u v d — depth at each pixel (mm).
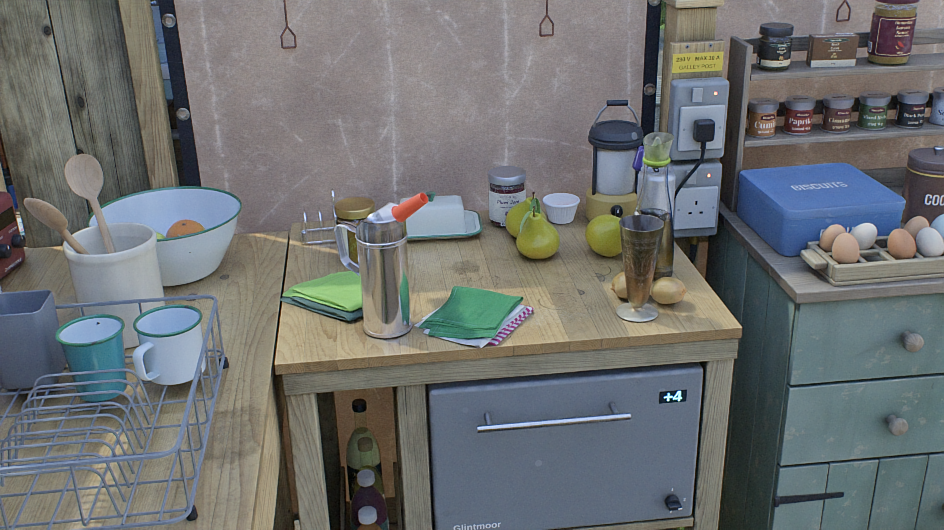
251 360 1493
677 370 1586
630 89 2030
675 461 1654
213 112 1946
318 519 1620
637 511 1688
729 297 2014
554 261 1797
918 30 1974
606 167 1900
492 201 1929
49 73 1856
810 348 1726
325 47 1920
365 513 1812
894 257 1698
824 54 1912
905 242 1680
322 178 2028
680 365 1598
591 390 1577
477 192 2081
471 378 1537
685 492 1684
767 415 1861
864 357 1747
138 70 1844
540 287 1700
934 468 1870
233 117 1954
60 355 1426
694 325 1563
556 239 1786
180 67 1902
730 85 1955
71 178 1566
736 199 1985
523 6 1934
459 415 1566
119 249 1591
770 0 1989
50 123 1893
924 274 1695
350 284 1685
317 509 1612
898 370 1767
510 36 1955
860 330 1723
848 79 2079
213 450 1283
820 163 2150
